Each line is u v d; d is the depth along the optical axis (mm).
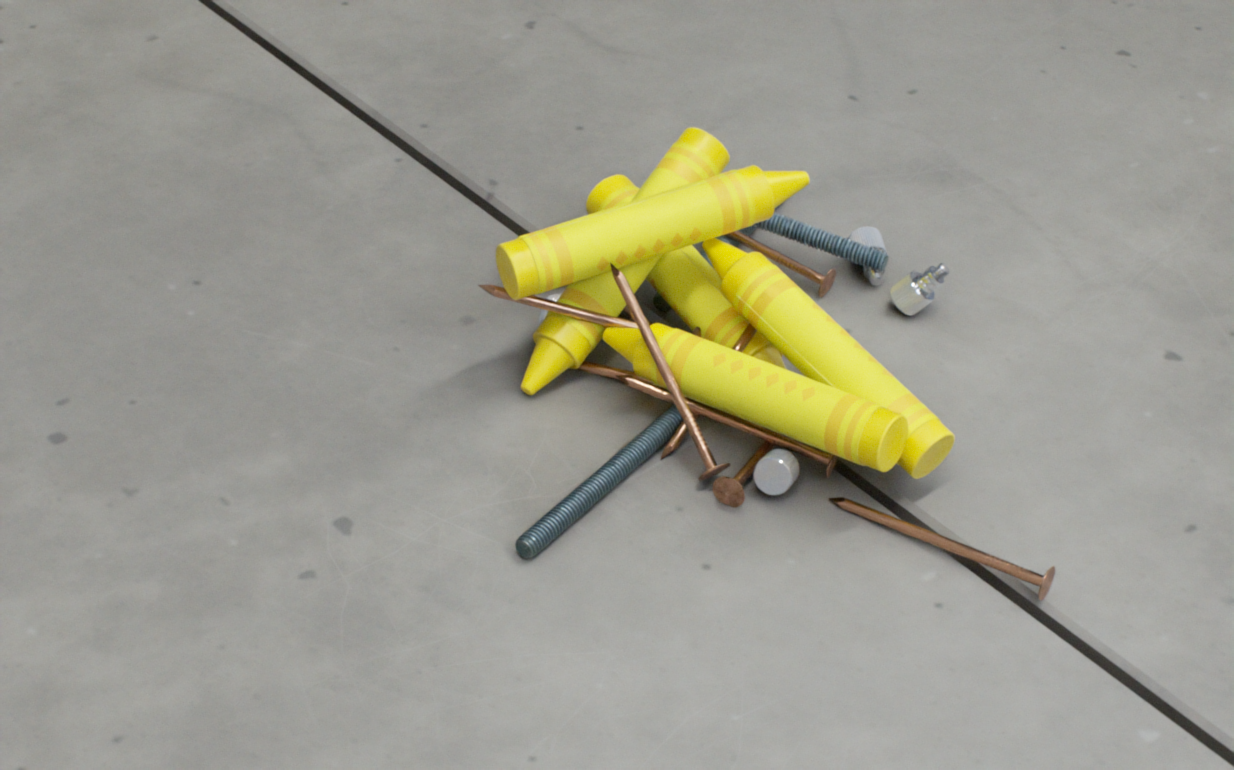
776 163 777
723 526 637
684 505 643
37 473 641
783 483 641
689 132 697
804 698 589
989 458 664
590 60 823
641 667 594
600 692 587
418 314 704
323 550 622
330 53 819
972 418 678
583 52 827
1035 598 622
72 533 623
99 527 625
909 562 629
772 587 619
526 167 768
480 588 614
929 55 837
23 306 699
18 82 797
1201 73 838
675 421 663
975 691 593
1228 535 643
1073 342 709
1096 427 677
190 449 652
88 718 571
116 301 703
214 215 740
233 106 790
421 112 792
